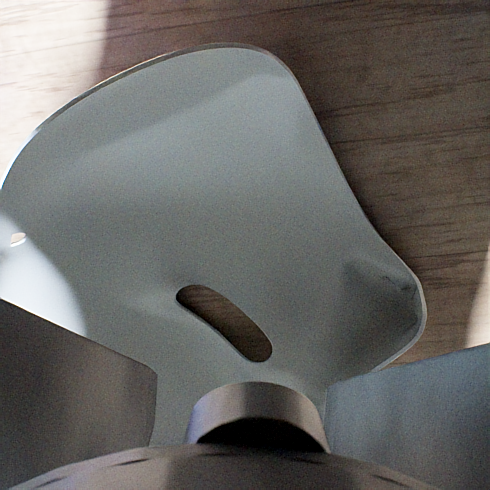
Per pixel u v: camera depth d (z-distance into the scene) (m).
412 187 0.221
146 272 0.239
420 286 0.222
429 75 0.205
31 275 0.223
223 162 0.217
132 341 0.253
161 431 0.266
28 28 0.214
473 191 0.219
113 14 0.209
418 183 0.221
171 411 0.265
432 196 0.222
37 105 0.225
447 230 0.226
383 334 0.237
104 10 0.209
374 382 0.107
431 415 0.086
